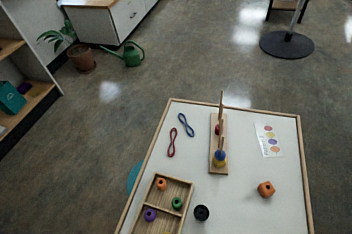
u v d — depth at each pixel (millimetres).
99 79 1873
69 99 1735
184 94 1643
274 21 2245
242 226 566
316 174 1137
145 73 1866
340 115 1373
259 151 707
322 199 1052
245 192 623
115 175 1246
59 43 1702
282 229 552
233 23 2301
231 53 1940
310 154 1215
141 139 1400
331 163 1169
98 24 1966
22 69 1657
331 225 975
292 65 1746
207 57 1935
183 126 807
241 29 2202
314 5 2393
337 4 2356
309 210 569
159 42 2189
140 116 1536
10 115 1470
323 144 1249
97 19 1926
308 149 1237
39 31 1790
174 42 2161
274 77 1671
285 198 602
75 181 1245
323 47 1865
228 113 828
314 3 2424
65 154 1379
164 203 619
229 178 656
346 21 2108
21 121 1483
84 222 1088
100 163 1309
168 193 637
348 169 1138
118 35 2021
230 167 680
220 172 657
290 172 650
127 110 1588
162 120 828
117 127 1488
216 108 851
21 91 1591
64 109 1662
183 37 2209
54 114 1635
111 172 1262
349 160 1170
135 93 1705
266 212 583
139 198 642
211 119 799
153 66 1924
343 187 1080
